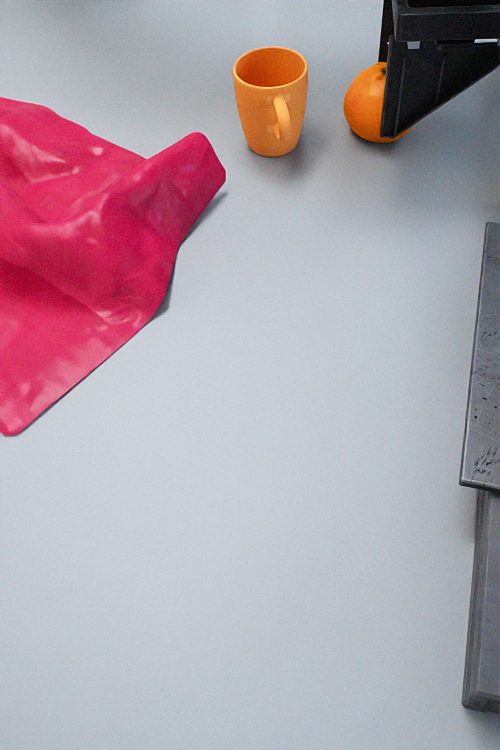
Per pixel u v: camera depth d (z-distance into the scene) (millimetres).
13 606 353
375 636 335
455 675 323
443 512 370
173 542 368
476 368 378
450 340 436
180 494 384
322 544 363
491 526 332
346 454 393
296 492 381
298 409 412
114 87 619
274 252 489
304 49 638
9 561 367
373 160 541
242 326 452
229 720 317
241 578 355
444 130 558
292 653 333
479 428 357
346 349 436
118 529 374
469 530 363
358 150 549
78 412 419
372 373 424
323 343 440
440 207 507
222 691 324
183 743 313
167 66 634
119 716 321
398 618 339
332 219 505
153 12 692
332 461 391
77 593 355
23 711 324
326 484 383
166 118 588
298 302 461
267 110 507
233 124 578
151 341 448
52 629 345
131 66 637
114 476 393
